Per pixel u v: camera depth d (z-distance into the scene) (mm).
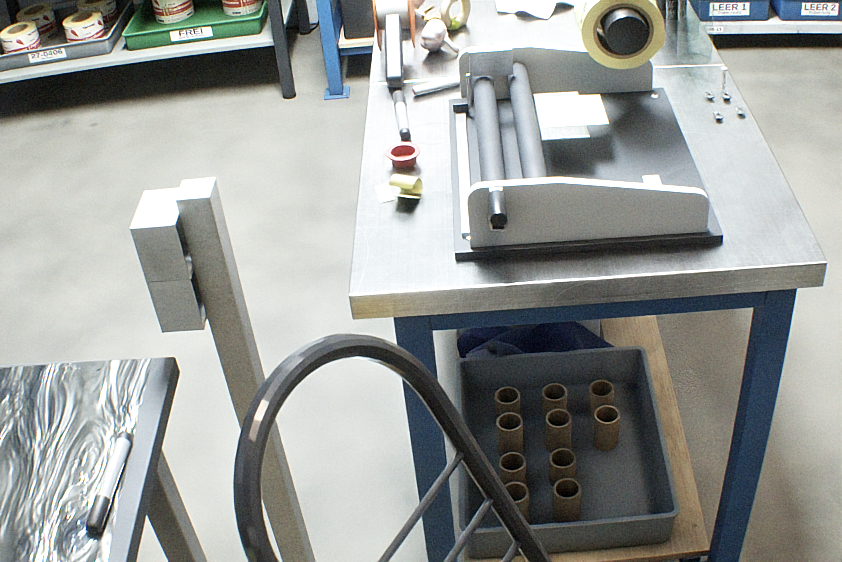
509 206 1235
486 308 1252
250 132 3338
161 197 1131
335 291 2631
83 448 1074
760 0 3385
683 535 1710
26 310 2695
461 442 926
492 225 1226
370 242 1324
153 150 3319
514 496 1770
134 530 983
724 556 1614
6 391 1158
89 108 3637
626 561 1692
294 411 2302
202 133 3371
